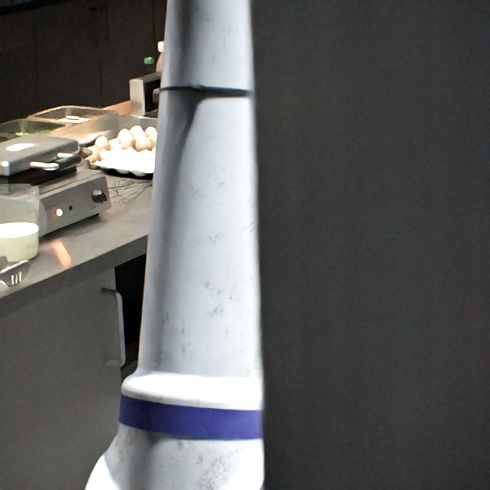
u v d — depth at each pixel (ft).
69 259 9.315
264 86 1.076
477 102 0.984
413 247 1.042
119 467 4.353
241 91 4.264
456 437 1.065
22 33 22.090
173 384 4.254
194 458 4.208
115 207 10.491
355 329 1.089
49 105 22.857
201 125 4.274
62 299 9.386
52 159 10.078
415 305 1.054
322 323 1.105
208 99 4.270
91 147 11.511
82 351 9.642
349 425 1.116
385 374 1.085
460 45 0.979
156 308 4.331
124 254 9.619
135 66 24.624
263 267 1.122
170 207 4.315
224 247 4.261
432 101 1.002
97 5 23.533
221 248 4.260
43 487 9.485
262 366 1.148
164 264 4.317
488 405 1.042
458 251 1.022
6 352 8.986
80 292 9.536
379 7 1.006
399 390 1.082
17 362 9.088
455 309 1.036
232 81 4.265
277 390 1.146
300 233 1.094
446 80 0.992
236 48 4.266
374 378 1.091
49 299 9.273
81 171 10.344
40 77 22.583
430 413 1.072
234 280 4.269
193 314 4.261
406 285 1.054
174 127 4.325
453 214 1.017
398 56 1.008
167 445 4.224
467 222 1.012
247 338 4.294
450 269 1.030
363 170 1.048
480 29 0.968
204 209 4.263
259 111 1.085
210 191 4.262
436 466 1.081
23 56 22.181
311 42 1.044
